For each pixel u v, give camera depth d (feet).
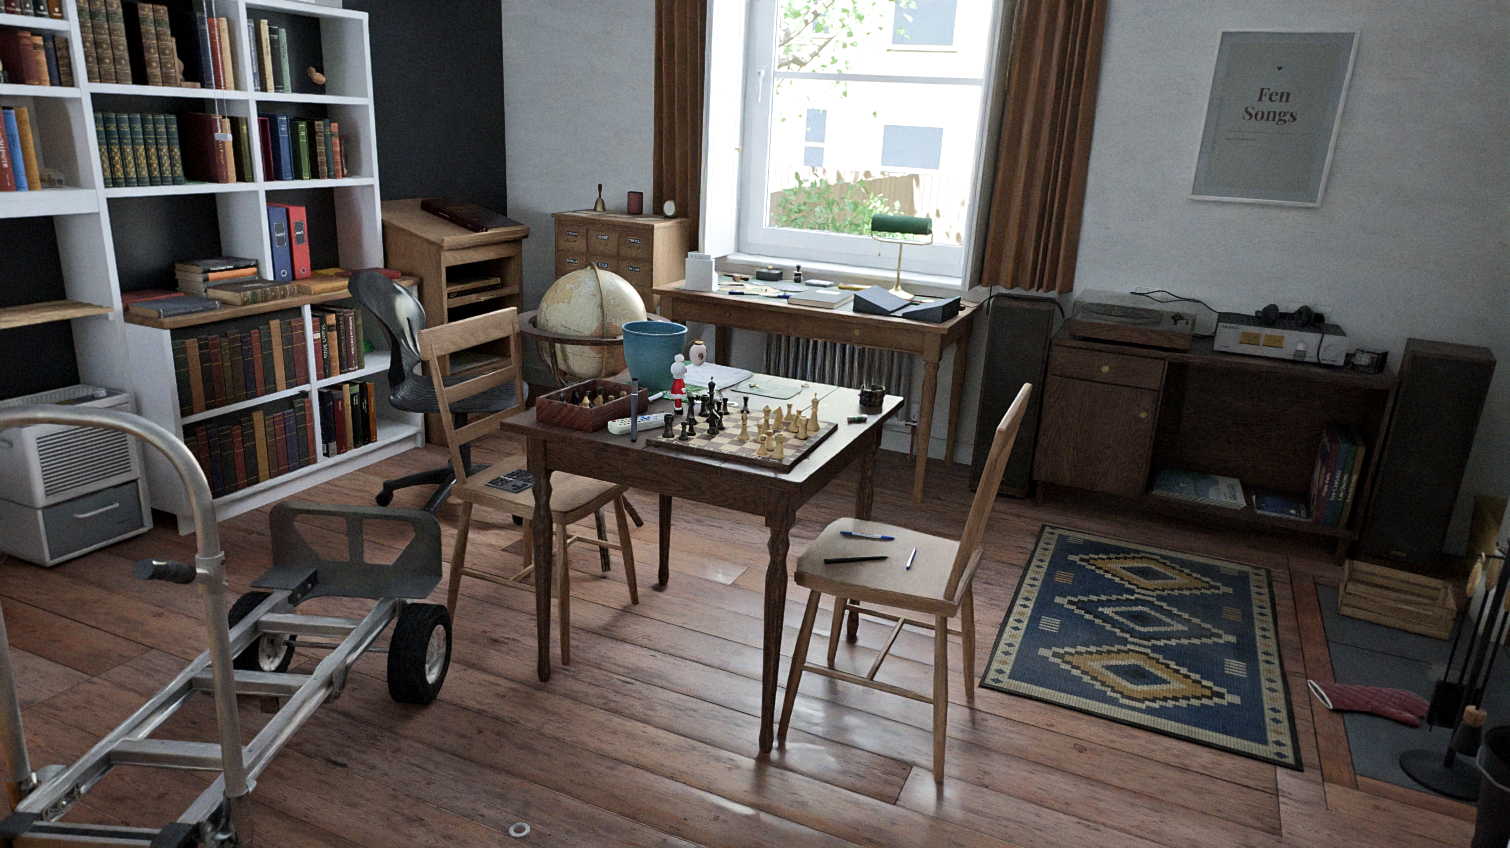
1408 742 8.690
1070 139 13.104
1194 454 13.668
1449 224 11.908
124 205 11.296
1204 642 10.120
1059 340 12.652
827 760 7.966
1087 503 13.729
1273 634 10.368
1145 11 12.615
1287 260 12.673
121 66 10.333
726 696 8.752
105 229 10.403
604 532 10.926
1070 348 12.667
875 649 9.659
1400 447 11.623
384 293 11.890
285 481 12.448
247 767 6.165
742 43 14.956
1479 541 11.925
